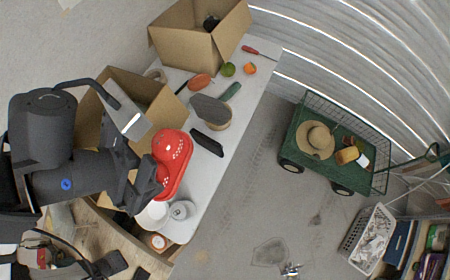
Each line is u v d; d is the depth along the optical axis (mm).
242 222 1245
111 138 155
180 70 767
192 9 746
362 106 1137
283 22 889
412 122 875
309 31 857
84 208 438
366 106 1102
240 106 706
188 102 710
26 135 63
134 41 611
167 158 287
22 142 61
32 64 226
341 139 1179
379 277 917
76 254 377
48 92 86
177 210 465
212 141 530
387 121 1066
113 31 475
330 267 1098
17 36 123
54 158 91
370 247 898
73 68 395
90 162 145
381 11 459
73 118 101
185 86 736
